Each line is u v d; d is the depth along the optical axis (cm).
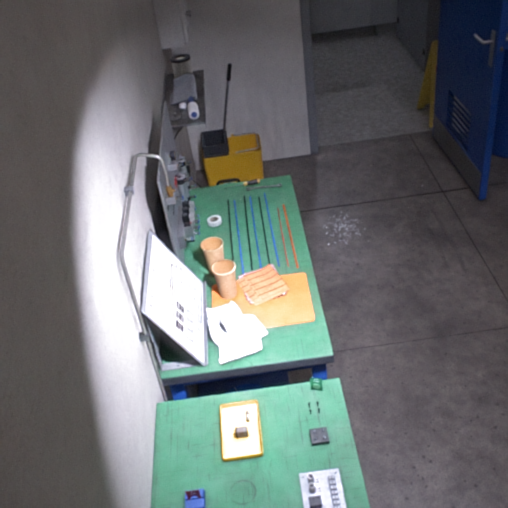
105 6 215.5
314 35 683.9
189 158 447.0
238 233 274.2
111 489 142.4
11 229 105.8
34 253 114.9
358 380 306.4
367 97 549.3
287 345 219.6
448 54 421.6
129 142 224.5
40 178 124.0
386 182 440.4
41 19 139.5
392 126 502.9
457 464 265.2
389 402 294.1
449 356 311.5
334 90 568.3
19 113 117.3
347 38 665.4
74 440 122.3
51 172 131.4
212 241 252.9
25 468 97.9
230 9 414.4
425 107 521.9
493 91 363.8
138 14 292.6
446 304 339.9
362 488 174.2
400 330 329.0
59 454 113.3
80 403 129.1
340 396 199.7
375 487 261.4
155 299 209.3
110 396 152.5
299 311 231.7
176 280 230.4
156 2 350.9
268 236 270.9
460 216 399.8
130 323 185.4
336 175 455.3
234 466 184.4
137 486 166.5
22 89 120.8
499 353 309.3
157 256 227.1
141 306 199.6
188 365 217.1
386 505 254.7
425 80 498.9
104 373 150.1
